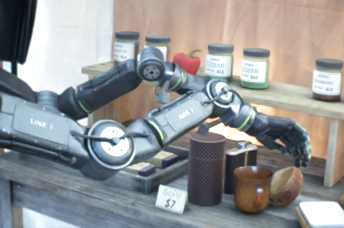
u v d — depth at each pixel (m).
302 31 1.941
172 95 2.223
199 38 2.130
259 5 1.995
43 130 1.105
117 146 1.151
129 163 1.165
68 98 1.608
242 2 2.041
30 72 2.611
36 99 1.622
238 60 2.085
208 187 1.508
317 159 1.880
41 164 1.737
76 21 2.450
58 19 2.496
